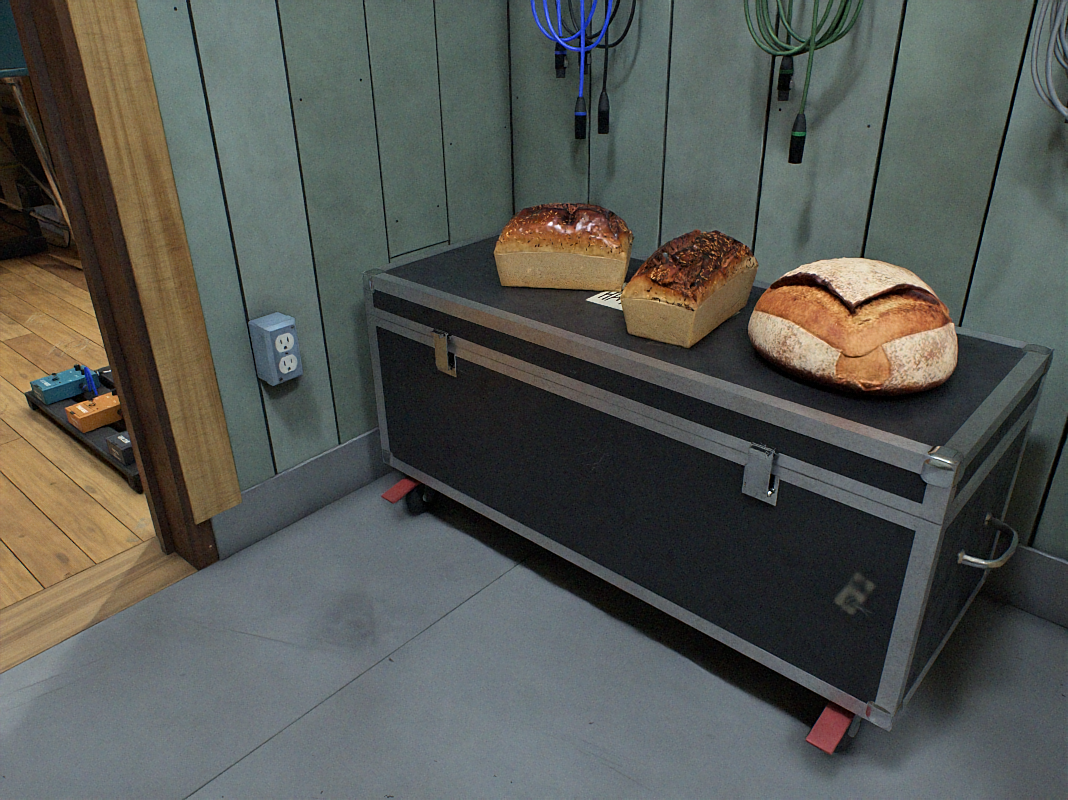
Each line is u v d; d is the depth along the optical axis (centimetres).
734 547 102.2
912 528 85.0
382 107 140.3
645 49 138.6
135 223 115.1
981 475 91.2
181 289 122.9
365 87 136.9
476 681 117.3
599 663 119.9
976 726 108.7
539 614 129.3
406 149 146.6
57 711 113.9
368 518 153.2
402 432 144.1
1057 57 94.2
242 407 137.2
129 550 145.9
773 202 132.8
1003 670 117.2
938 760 104.1
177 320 123.9
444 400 132.4
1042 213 108.1
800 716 110.7
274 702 114.6
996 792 100.0
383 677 118.3
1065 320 110.6
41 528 152.4
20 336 235.9
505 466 127.7
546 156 161.2
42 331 239.0
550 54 152.1
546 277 125.4
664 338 106.7
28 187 344.7
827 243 129.1
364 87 136.7
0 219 354.5
